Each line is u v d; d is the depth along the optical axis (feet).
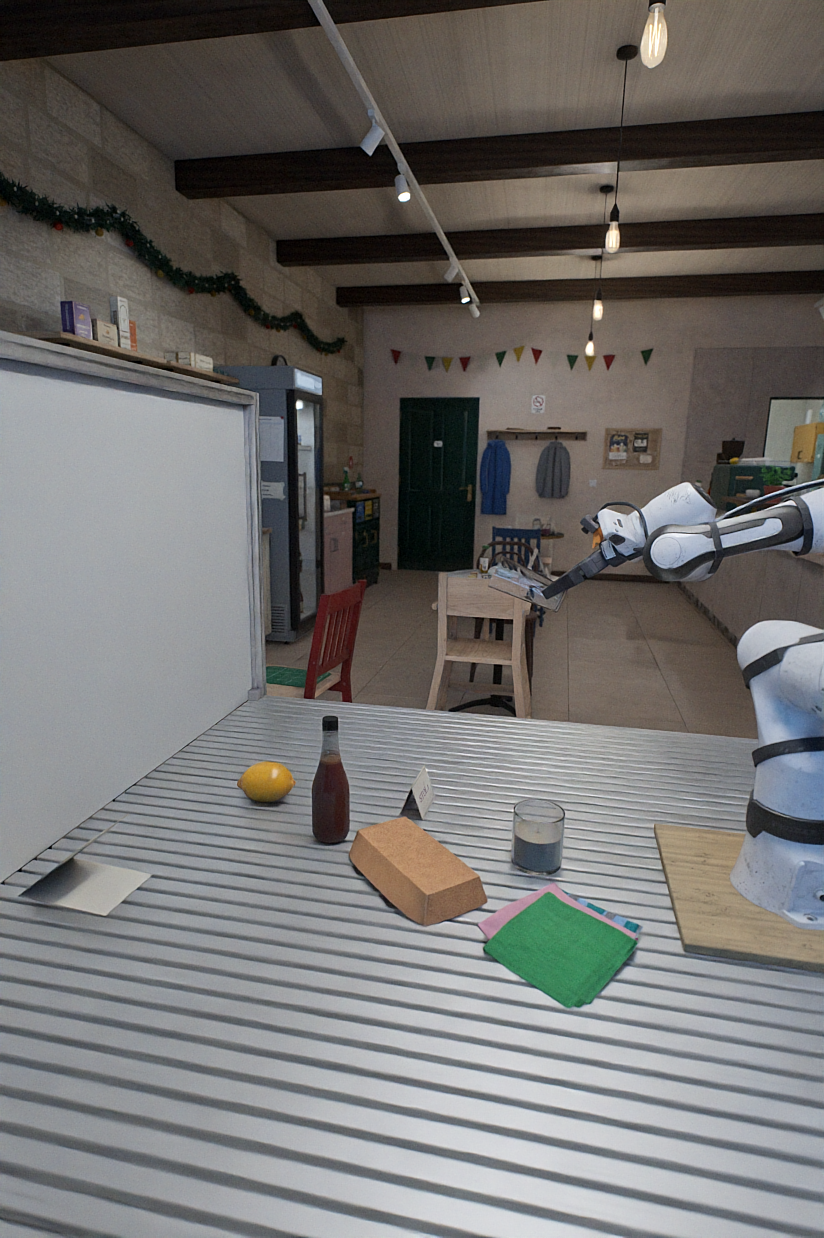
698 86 11.145
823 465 28.230
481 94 11.496
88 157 11.806
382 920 3.209
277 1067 2.423
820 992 2.828
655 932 3.164
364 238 18.732
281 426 16.004
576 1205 1.990
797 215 16.587
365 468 28.924
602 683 14.580
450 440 27.976
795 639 3.148
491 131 12.759
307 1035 2.580
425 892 3.199
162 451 4.580
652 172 14.401
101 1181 2.032
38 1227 1.946
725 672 15.543
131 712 4.426
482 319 26.772
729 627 18.250
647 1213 1.973
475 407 27.502
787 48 10.108
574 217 17.071
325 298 23.327
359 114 12.229
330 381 24.353
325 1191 2.015
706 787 4.612
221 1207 1.967
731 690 14.288
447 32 9.869
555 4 9.233
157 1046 2.500
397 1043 2.532
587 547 27.711
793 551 4.029
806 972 2.938
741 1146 2.182
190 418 4.895
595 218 17.115
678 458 26.339
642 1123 2.243
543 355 26.582
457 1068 2.432
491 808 4.280
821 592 12.060
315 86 11.348
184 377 4.599
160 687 4.737
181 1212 1.971
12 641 3.413
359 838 3.693
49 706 3.695
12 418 3.324
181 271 14.099
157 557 4.601
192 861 3.652
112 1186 2.019
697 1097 2.339
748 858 3.363
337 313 24.600
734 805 4.373
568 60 10.494
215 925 3.154
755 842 3.324
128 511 4.261
